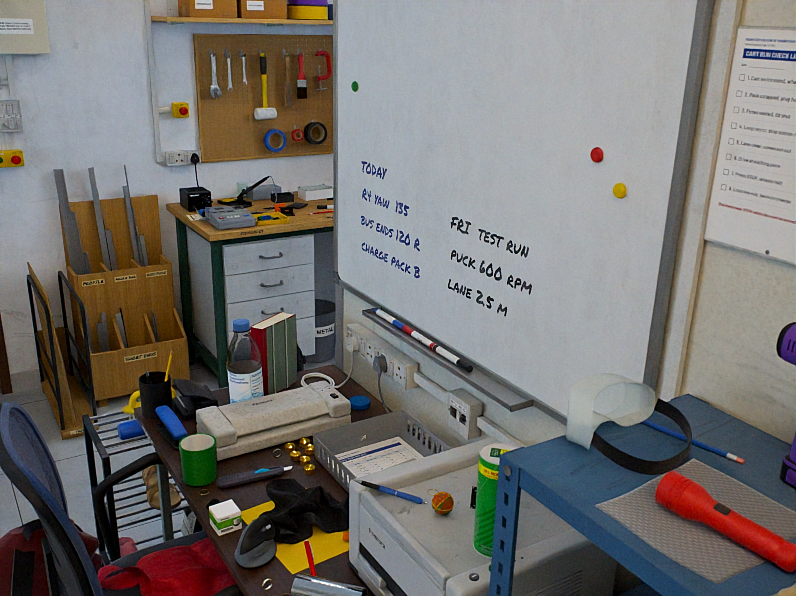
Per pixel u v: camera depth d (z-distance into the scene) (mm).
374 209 2036
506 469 1056
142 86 3690
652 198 1260
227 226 3457
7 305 3671
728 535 892
